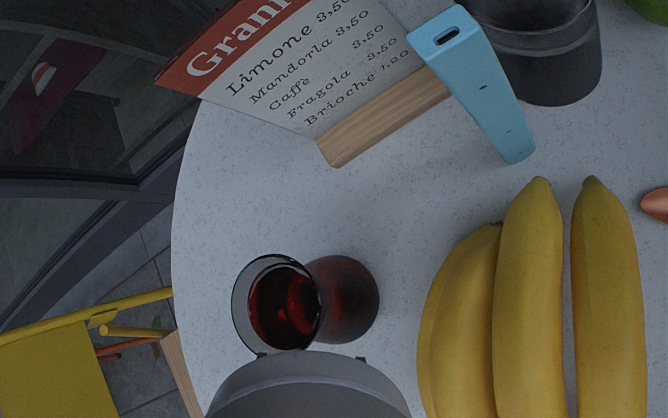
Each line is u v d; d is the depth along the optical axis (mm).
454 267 252
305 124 283
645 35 193
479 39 118
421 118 285
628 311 184
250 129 347
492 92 158
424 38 121
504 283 214
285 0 166
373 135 291
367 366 178
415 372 328
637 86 210
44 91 933
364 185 315
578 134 240
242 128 350
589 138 237
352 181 319
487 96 160
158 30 868
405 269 316
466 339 238
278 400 122
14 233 1844
